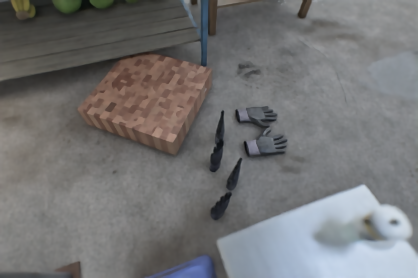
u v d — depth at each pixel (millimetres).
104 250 1003
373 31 1897
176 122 1195
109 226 1055
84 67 1600
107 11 1607
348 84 1570
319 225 601
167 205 1112
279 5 2077
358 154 1284
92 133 1317
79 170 1196
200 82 1349
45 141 1283
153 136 1152
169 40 1451
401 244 582
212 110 1424
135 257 992
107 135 1312
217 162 1124
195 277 730
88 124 1343
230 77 1578
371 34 1875
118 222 1065
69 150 1256
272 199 1139
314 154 1277
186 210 1102
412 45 1809
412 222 1097
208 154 1263
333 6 2087
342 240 583
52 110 1397
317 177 1206
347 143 1320
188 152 1266
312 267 550
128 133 1236
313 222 605
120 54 1371
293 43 1792
